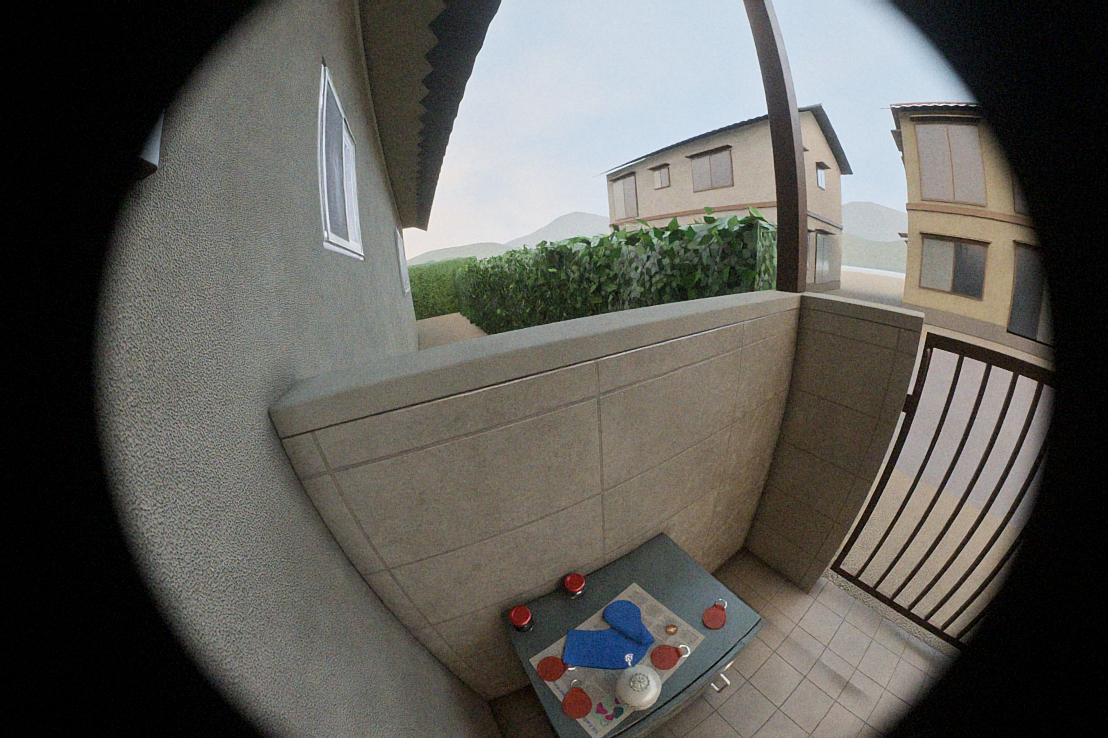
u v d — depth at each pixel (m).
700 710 0.579
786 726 0.427
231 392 0.204
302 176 0.431
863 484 0.690
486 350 0.429
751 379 0.756
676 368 0.587
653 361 0.550
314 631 0.193
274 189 0.315
